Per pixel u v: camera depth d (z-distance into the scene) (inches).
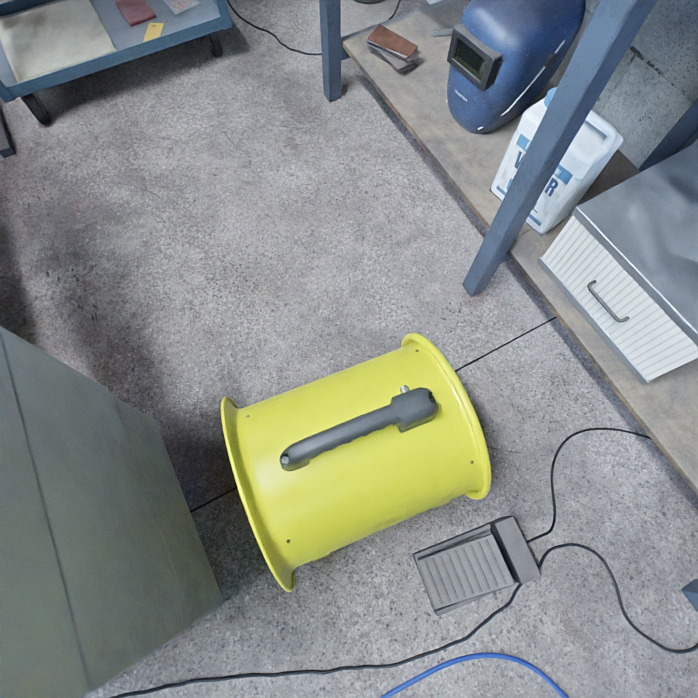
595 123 33.99
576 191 37.85
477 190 45.29
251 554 40.05
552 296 40.64
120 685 36.49
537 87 44.15
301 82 62.71
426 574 37.87
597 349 38.64
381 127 59.31
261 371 46.58
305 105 61.00
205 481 42.48
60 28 58.89
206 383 46.16
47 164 57.54
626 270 33.29
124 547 24.18
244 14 68.44
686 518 40.74
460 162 46.71
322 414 29.47
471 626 37.74
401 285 50.23
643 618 37.82
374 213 54.00
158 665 36.97
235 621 38.09
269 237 52.86
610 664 36.63
